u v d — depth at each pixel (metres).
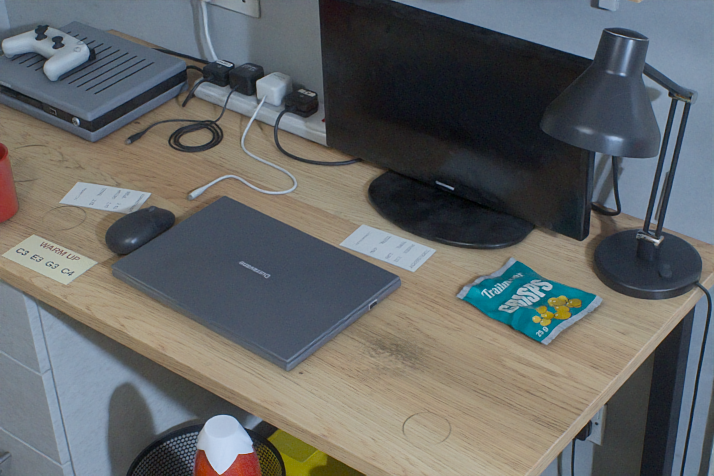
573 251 1.769
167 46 2.310
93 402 2.035
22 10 2.538
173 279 1.714
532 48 1.625
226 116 2.104
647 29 1.678
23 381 1.972
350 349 1.617
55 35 2.162
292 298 1.672
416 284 1.721
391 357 1.602
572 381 1.555
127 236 1.779
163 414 2.189
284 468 2.099
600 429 2.069
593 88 1.435
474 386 1.554
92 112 2.016
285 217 1.861
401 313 1.672
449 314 1.667
